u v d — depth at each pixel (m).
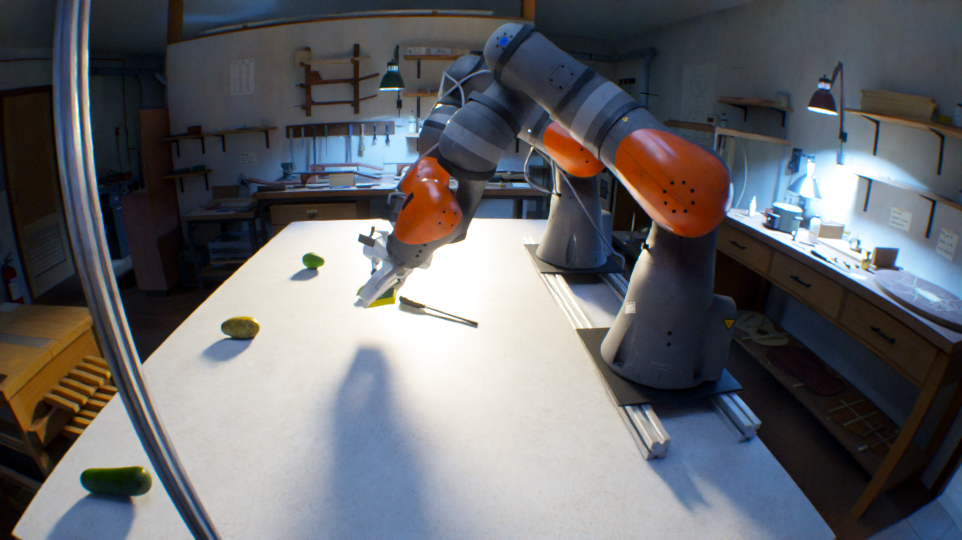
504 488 0.598
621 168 0.704
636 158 0.670
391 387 0.831
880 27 1.401
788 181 2.465
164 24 3.207
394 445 0.679
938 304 1.057
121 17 2.569
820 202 2.172
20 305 1.143
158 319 2.746
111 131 3.960
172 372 0.809
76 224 0.213
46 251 3.049
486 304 1.197
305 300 1.187
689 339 0.735
